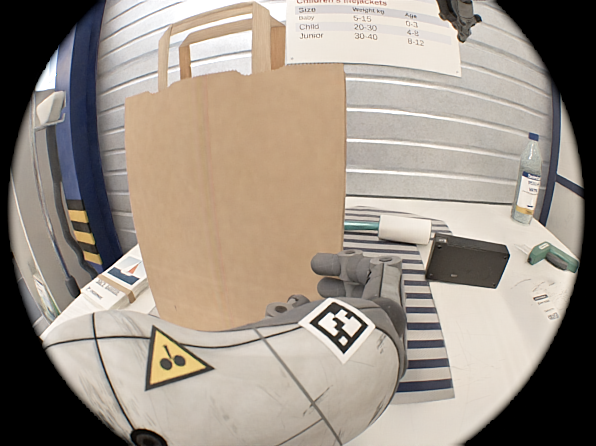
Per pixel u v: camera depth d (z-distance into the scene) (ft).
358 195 2.475
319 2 1.798
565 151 1.507
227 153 0.658
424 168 2.252
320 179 0.636
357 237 1.700
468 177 2.200
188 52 0.731
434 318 0.959
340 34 1.904
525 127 1.823
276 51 0.706
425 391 0.624
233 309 0.826
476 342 0.773
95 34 2.089
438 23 1.656
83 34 1.953
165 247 0.816
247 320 0.829
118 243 3.281
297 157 0.632
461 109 1.963
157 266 0.855
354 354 0.187
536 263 1.159
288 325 0.197
